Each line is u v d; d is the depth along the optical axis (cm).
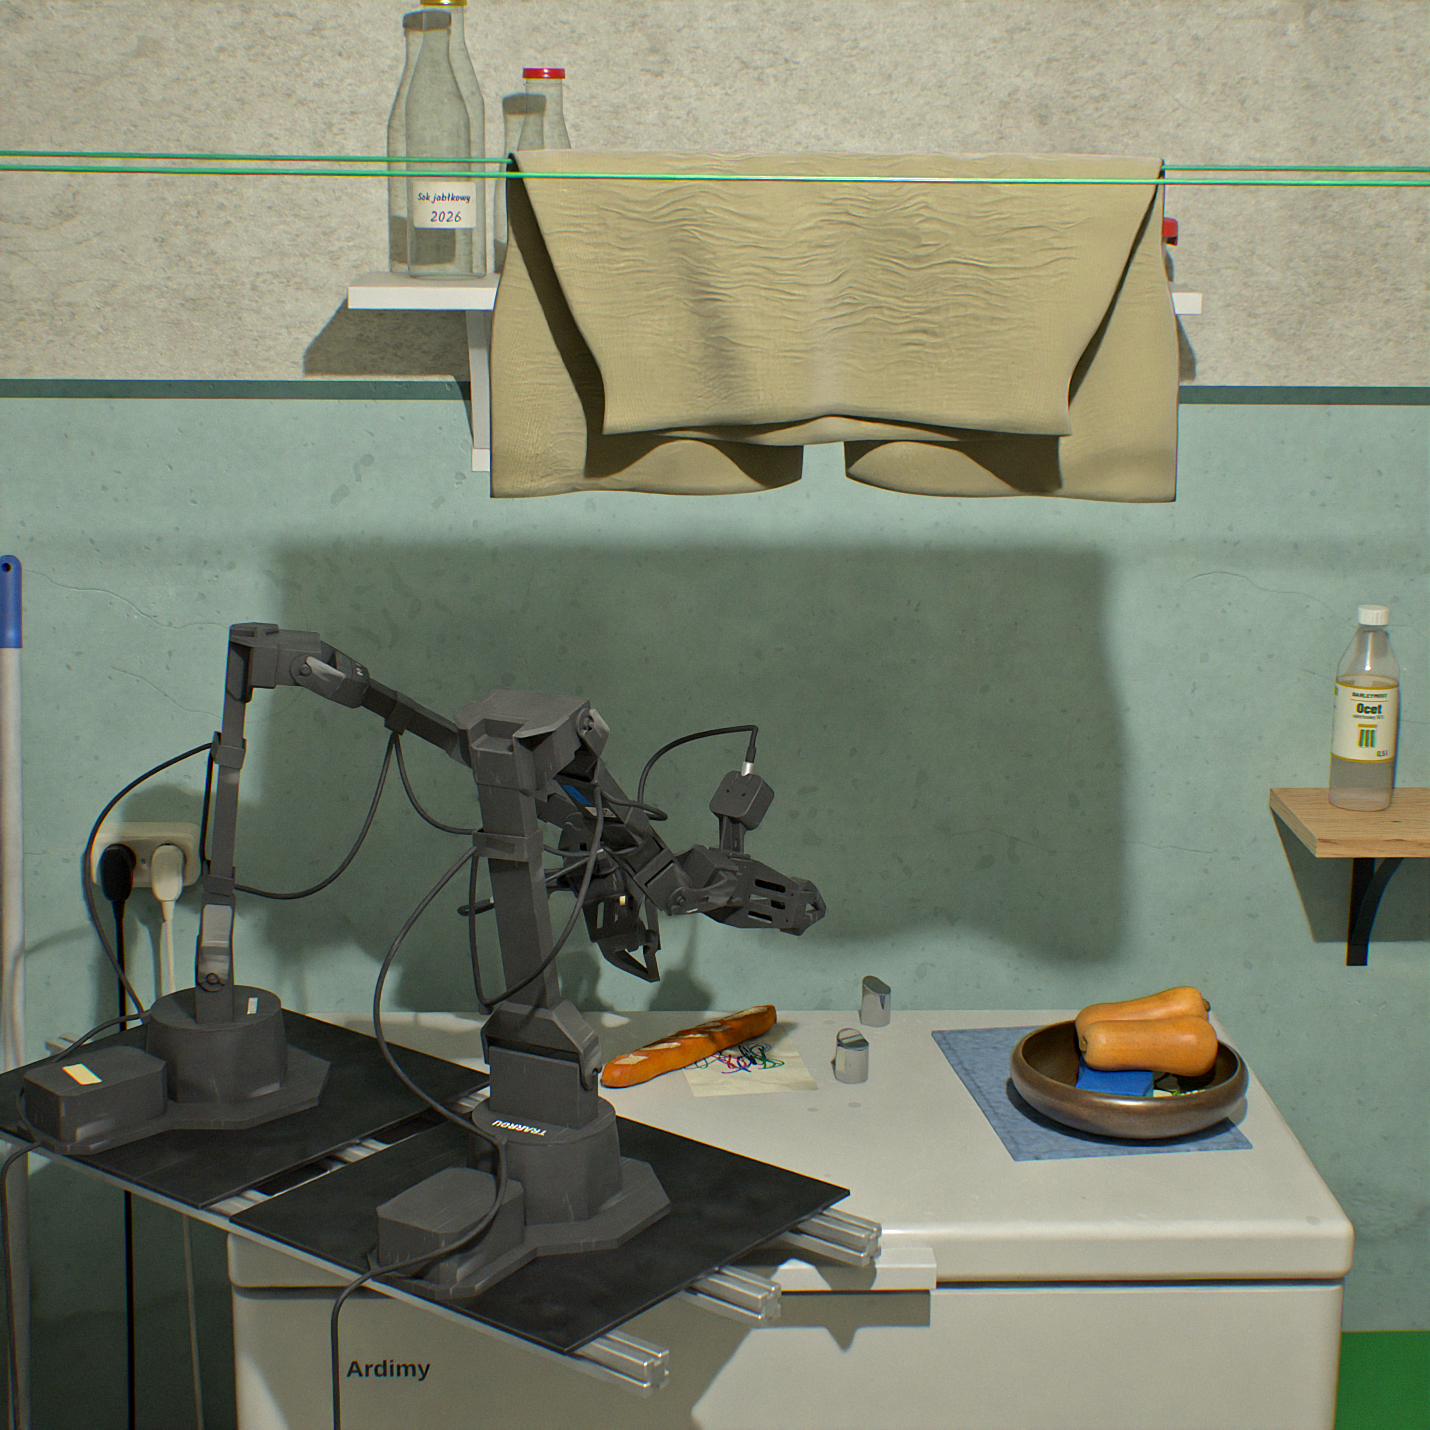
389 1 265.2
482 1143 218.4
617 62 267.5
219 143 267.9
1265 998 295.0
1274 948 293.6
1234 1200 234.5
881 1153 244.0
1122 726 286.6
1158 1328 232.0
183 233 270.0
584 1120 219.3
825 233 192.3
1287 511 281.5
